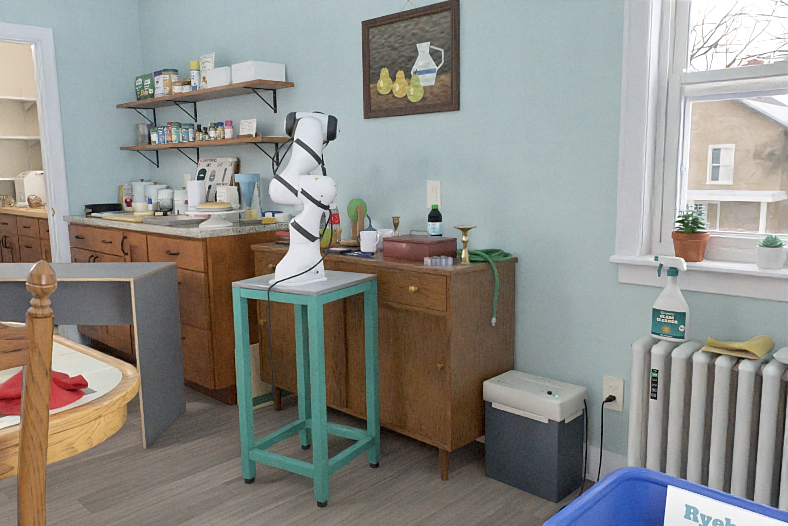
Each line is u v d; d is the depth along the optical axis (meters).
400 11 2.912
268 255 3.087
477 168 2.721
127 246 3.745
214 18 3.950
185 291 3.326
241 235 3.296
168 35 4.356
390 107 3.009
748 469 1.963
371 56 3.054
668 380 2.105
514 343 2.697
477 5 2.624
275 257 3.050
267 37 3.608
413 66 2.883
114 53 4.515
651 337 2.138
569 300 2.494
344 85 3.223
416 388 2.536
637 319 2.314
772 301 2.005
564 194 2.455
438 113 2.831
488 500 2.361
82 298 3.224
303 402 2.771
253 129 3.592
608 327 2.396
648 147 2.229
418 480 2.519
